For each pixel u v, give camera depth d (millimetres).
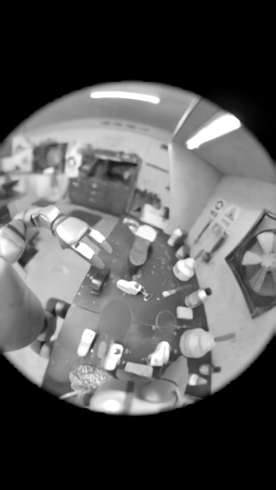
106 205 2456
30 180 2128
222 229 427
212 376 119
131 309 316
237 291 251
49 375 79
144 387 54
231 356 124
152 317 310
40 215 192
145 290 389
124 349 209
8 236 114
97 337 217
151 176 2340
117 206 2438
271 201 136
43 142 1459
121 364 171
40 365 309
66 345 167
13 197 569
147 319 301
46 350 199
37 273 985
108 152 1733
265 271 154
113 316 277
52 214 206
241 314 191
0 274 83
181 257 605
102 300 310
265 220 175
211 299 369
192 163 453
